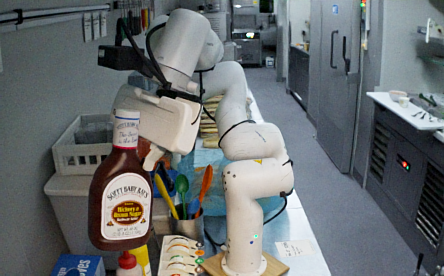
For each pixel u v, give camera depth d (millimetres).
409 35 2892
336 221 2856
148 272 905
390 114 2783
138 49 533
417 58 2847
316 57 4779
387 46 2922
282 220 1266
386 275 2196
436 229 2103
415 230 2364
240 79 1037
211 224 1253
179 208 1137
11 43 770
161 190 1020
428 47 2928
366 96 3221
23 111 847
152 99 607
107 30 1643
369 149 3223
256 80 7918
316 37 4717
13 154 790
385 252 2428
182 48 604
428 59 2852
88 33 1345
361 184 3373
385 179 2890
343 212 2977
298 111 5729
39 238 898
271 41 9159
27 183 857
